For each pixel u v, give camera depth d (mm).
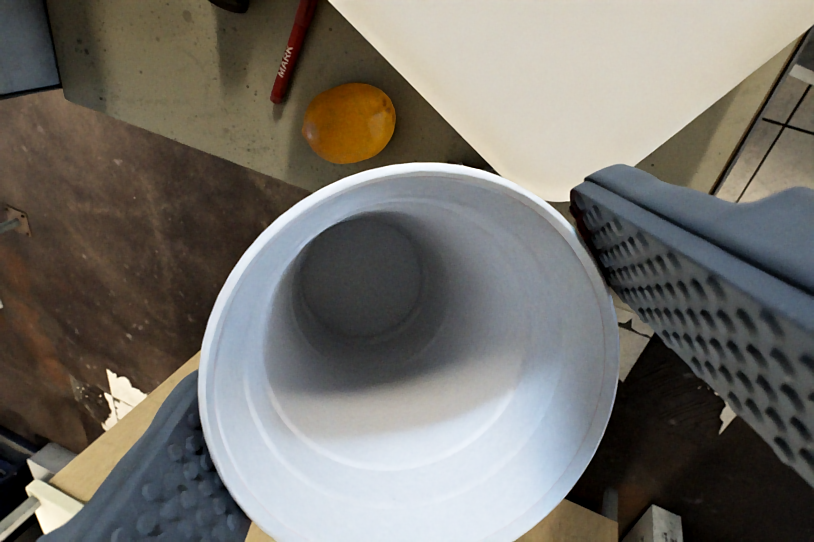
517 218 100
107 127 1878
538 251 106
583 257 96
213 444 85
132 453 81
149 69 578
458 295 168
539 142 295
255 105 551
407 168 85
